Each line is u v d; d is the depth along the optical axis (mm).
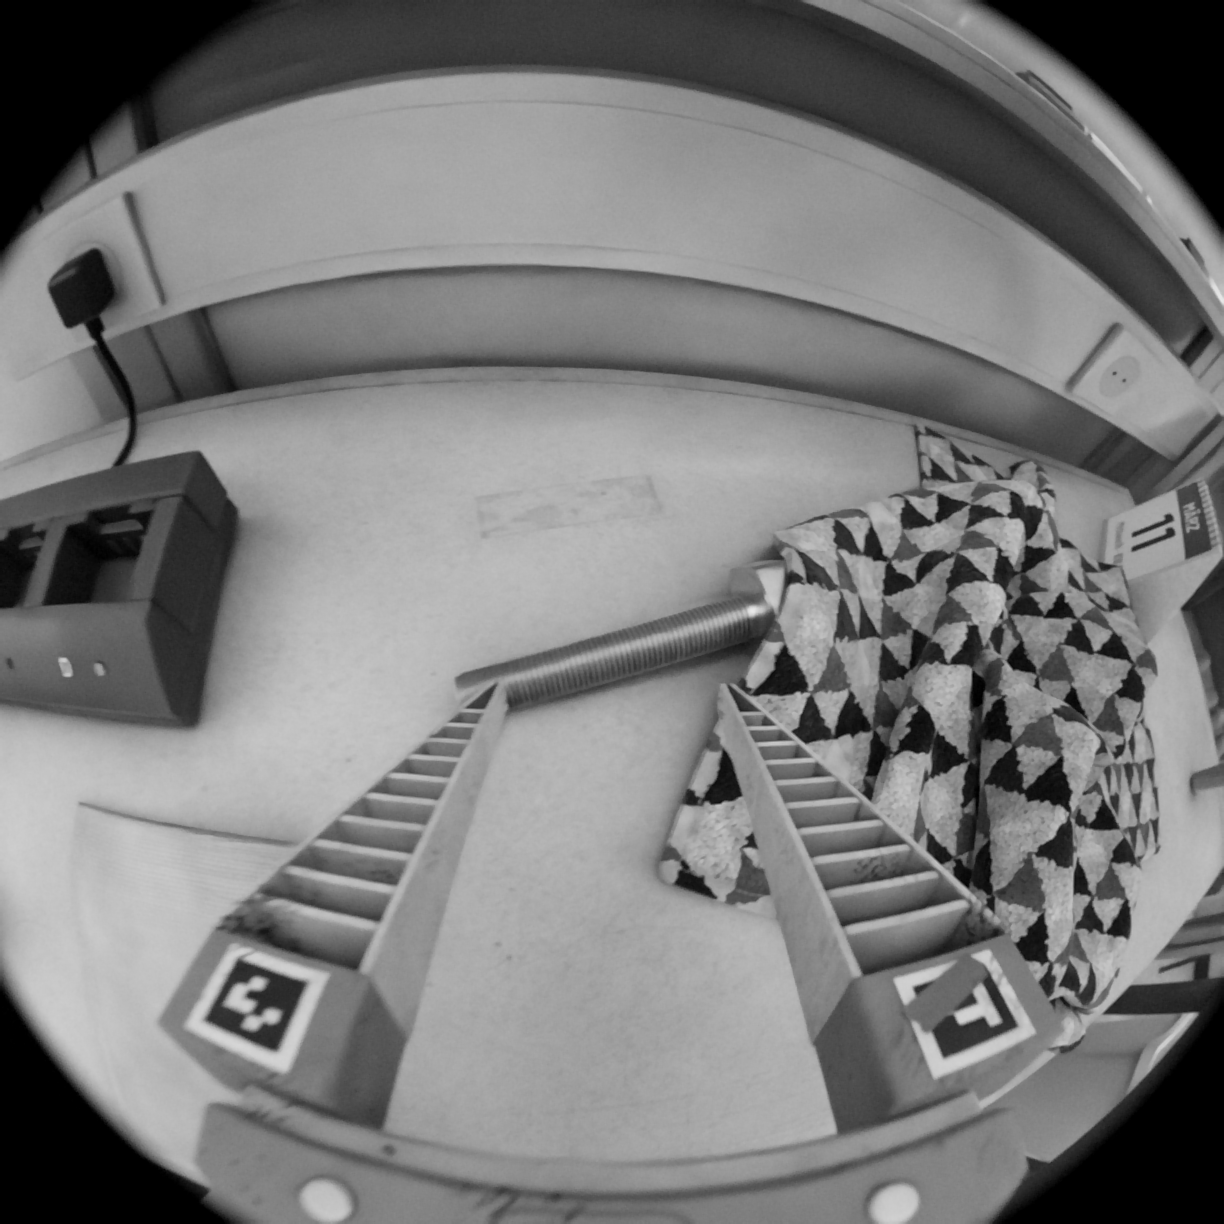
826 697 199
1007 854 151
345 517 220
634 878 177
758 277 242
